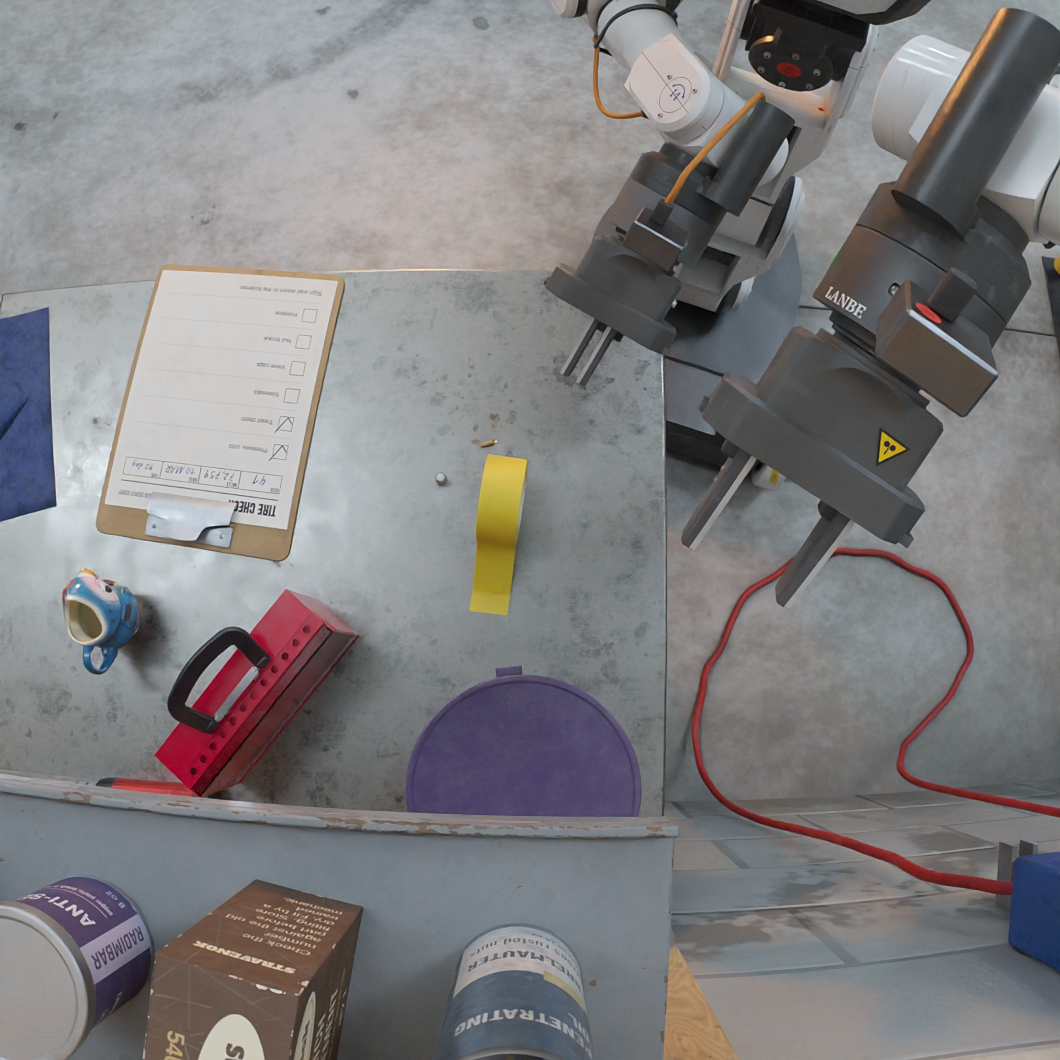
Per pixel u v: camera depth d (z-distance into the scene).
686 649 1.720
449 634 0.827
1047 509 1.770
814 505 1.766
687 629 1.726
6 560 0.834
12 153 1.900
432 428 0.857
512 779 0.672
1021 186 0.301
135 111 1.914
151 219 1.863
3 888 0.405
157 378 0.860
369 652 0.824
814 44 0.792
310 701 0.816
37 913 0.328
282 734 0.811
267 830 0.413
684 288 1.494
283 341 0.866
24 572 0.832
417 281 0.881
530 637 0.827
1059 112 0.289
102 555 0.836
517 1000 0.301
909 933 0.734
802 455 0.377
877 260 0.336
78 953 0.327
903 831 1.247
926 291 0.295
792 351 0.368
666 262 0.593
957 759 1.686
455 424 0.858
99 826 0.412
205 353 0.864
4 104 1.926
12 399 0.854
